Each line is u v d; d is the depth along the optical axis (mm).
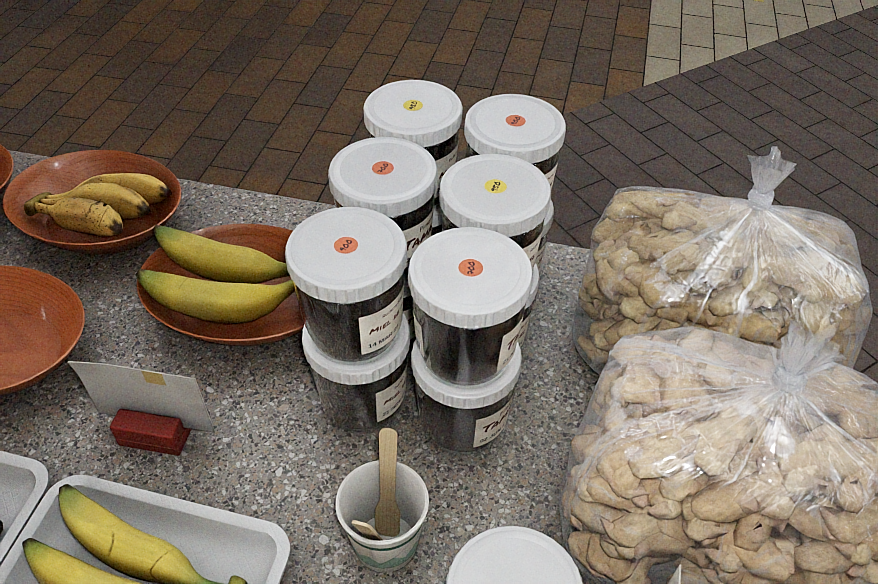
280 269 713
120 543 529
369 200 567
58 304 708
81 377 604
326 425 648
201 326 716
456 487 610
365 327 541
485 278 514
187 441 635
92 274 766
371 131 645
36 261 778
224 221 824
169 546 537
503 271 519
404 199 569
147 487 605
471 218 555
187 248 701
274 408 659
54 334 706
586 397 672
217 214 831
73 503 551
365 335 548
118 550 527
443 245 535
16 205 794
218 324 718
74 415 650
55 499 575
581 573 562
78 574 511
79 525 537
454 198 569
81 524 538
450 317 498
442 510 596
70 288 697
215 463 621
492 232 545
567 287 763
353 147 611
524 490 609
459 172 592
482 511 596
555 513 596
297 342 710
